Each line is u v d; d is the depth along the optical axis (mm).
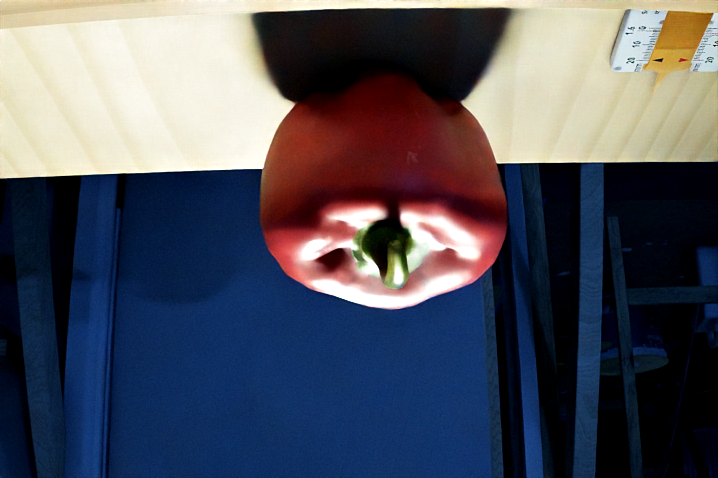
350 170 280
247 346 1378
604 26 294
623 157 387
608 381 4442
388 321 1255
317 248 299
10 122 345
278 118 351
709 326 2677
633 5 185
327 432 1257
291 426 1292
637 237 2595
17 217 1359
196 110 343
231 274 1436
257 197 1452
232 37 298
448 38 302
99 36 293
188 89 328
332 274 311
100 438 1481
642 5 185
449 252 311
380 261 297
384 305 329
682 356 3414
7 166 381
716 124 358
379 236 303
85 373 1510
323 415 1268
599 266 1370
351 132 286
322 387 1283
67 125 349
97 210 1612
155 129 356
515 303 1567
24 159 375
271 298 1378
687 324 3407
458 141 299
